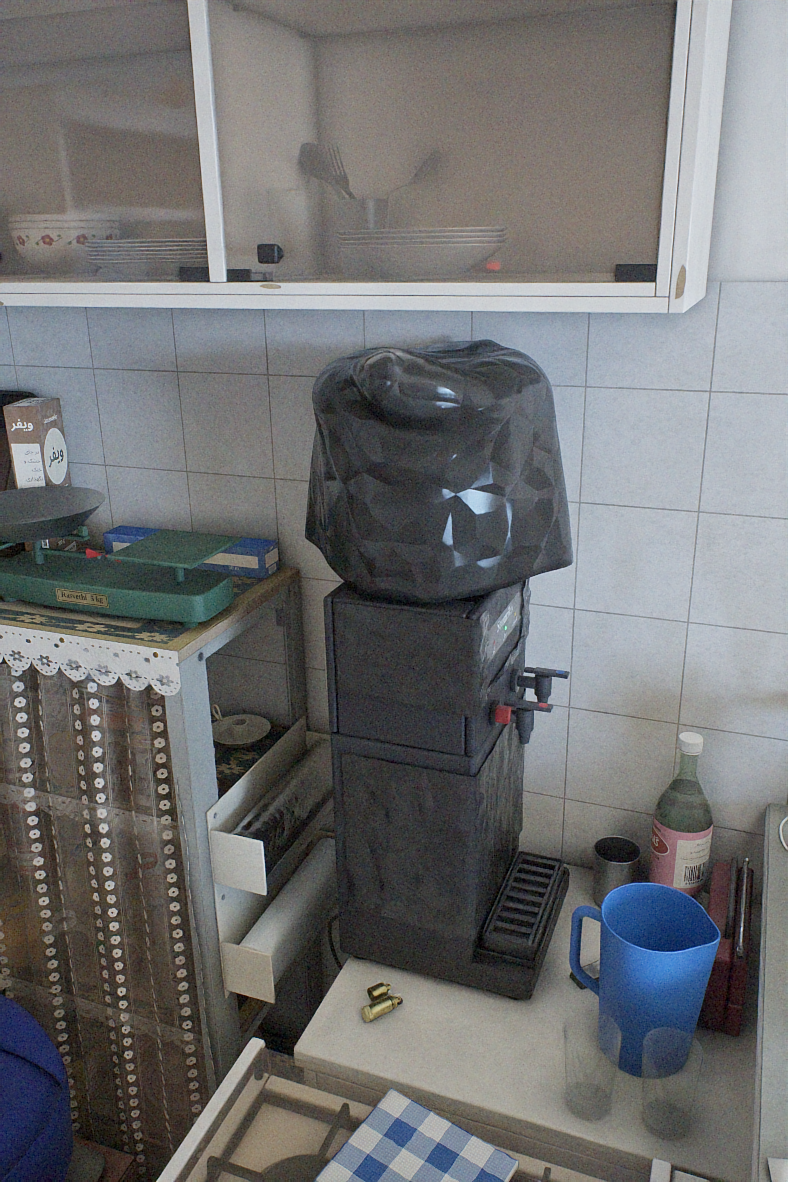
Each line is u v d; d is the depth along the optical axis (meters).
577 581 1.415
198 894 1.401
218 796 1.454
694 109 0.907
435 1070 1.188
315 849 1.682
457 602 1.152
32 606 1.428
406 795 1.230
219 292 1.147
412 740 1.200
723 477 1.291
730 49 1.134
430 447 1.054
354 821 1.273
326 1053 1.215
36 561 1.451
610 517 1.365
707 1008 1.228
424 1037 1.237
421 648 1.149
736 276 1.212
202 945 1.434
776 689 1.361
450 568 1.107
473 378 1.033
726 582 1.337
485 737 1.218
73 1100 1.800
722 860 1.481
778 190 1.165
